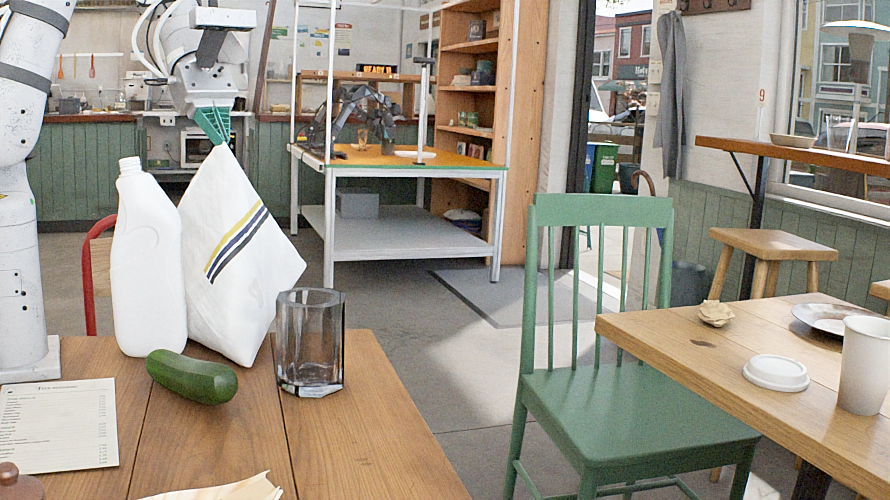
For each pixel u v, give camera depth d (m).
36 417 0.616
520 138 4.362
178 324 0.805
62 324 2.868
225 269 0.822
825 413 0.726
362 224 4.449
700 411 1.370
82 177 4.732
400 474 0.592
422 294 3.743
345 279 3.962
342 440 0.648
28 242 0.696
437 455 0.630
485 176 3.853
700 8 2.818
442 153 4.616
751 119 2.597
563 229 4.437
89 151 4.709
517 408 1.585
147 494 0.520
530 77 4.289
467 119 5.250
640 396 1.445
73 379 0.721
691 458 1.247
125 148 4.798
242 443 0.625
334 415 0.700
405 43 7.407
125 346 0.793
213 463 0.583
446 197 5.578
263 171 5.189
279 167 5.223
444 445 2.088
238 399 0.719
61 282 3.510
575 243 1.570
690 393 1.464
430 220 4.726
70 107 4.800
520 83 4.276
